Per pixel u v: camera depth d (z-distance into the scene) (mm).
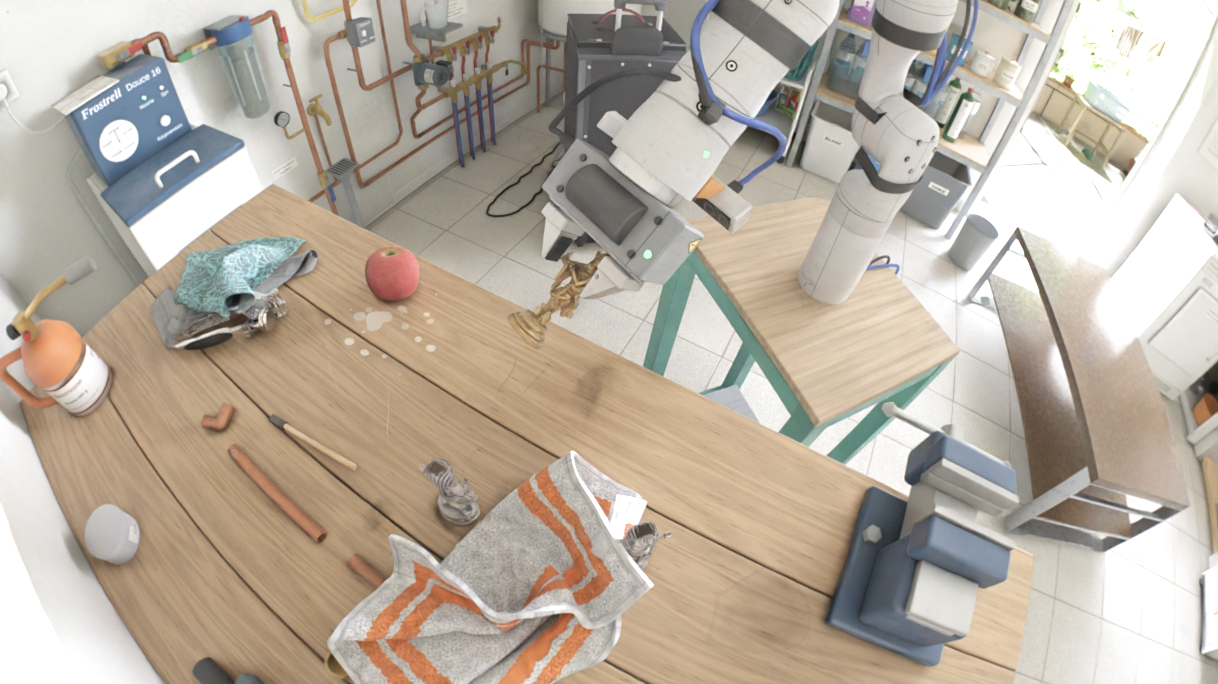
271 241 703
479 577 407
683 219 359
